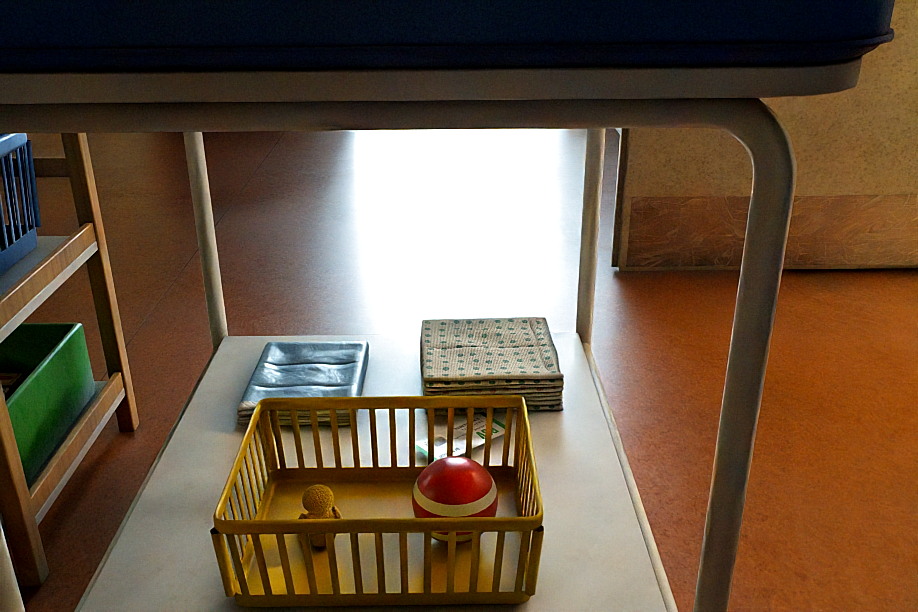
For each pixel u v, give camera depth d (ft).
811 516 4.232
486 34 1.539
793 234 6.953
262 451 3.515
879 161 6.716
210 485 3.307
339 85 1.612
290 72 1.602
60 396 4.347
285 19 1.525
